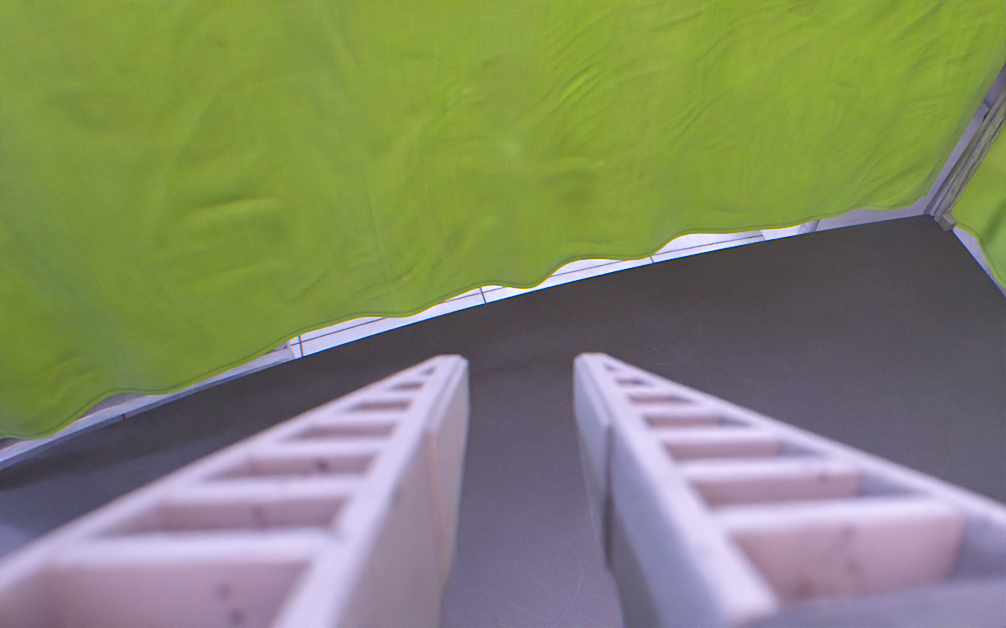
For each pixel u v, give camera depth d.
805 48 0.614
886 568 0.053
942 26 0.669
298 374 0.577
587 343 0.690
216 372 0.546
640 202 0.686
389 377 0.606
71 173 0.312
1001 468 0.774
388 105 0.440
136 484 0.477
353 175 0.478
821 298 0.817
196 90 0.342
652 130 0.607
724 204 0.777
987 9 0.664
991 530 0.052
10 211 0.302
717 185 0.747
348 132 0.442
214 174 0.402
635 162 0.638
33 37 0.229
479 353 0.647
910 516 0.052
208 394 0.537
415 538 0.057
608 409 0.079
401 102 0.445
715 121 0.661
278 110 0.399
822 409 0.737
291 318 0.571
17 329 0.372
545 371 0.660
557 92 0.517
